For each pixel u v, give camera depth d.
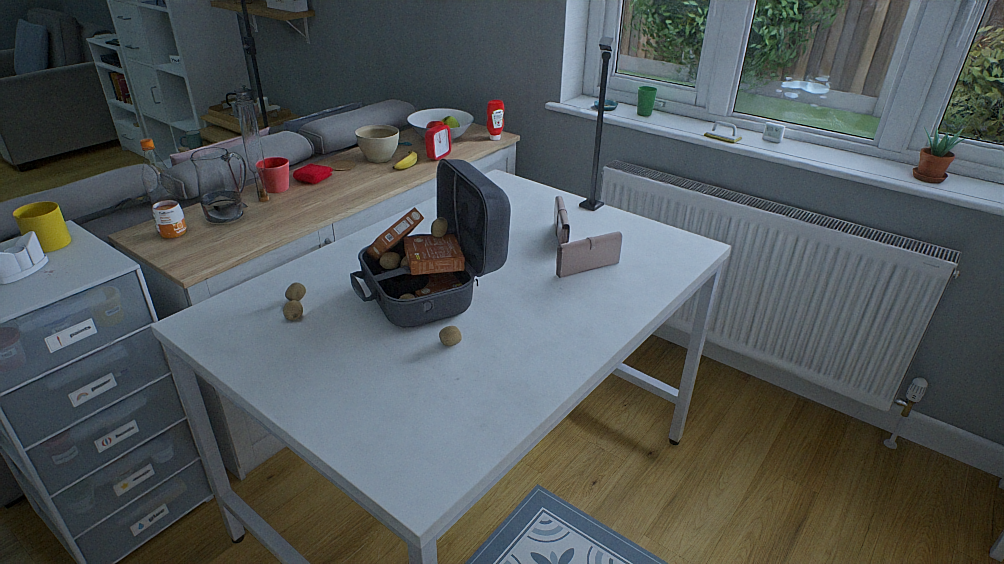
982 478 2.169
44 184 4.133
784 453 2.253
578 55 2.633
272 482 2.115
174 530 1.955
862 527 1.997
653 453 2.245
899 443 2.301
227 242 1.852
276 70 3.767
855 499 2.088
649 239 1.892
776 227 2.170
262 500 2.054
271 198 2.112
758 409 2.441
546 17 2.520
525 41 2.626
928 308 1.987
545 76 2.637
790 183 2.207
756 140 2.286
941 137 2.048
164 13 3.775
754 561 1.891
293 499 2.059
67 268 1.564
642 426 2.357
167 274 1.707
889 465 2.213
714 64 2.363
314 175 2.195
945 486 2.138
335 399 1.291
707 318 1.982
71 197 1.826
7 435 1.502
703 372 2.623
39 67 4.407
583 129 2.632
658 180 2.387
